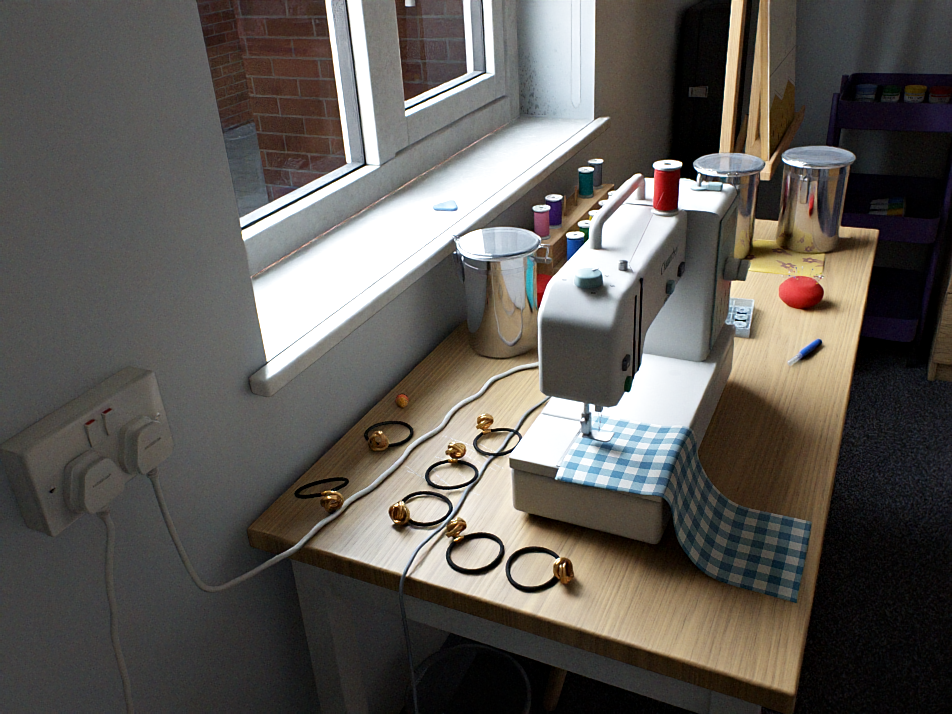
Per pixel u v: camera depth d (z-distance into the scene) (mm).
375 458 1099
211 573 978
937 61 2576
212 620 993
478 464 1074
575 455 931
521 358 1310
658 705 1629
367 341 1206
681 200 1042
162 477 883
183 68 822
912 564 1913
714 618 829
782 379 1210
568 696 1656
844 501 2116
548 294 848
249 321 968
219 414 947
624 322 823
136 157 788
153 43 786
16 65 670
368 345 1210
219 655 1016
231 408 964
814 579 868
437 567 914
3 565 730
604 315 818
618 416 995
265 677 1110
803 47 2711
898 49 2604
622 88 2107
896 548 1961
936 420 2398
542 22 1899
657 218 992
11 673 755
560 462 923
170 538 908
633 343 868
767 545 913
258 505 1037
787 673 768
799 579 867
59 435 718
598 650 828
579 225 1600
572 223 1644
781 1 1912
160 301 842
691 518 904
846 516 2067
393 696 1468
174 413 884
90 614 825
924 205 2685
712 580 873
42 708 792
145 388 796
